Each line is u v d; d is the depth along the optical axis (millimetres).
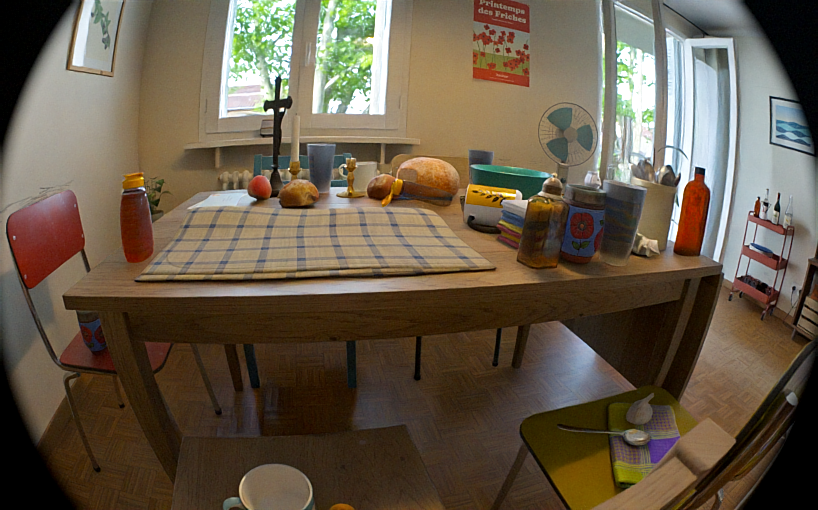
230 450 535
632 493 100
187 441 528
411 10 1898
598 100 2348
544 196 558
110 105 1330
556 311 637
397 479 526
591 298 651
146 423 505
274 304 454
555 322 2021
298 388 1393
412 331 578
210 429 1092
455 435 1202
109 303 394
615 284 581
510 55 2113
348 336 556
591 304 656
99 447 830
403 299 493
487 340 1831
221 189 1982
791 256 1811
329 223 734
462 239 729
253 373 1334
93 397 1048
